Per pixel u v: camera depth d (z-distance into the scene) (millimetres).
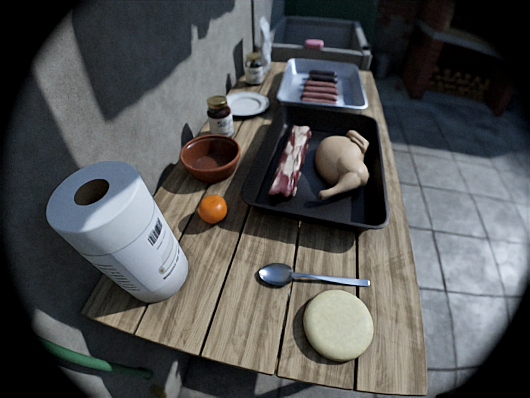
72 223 223
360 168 511
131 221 253
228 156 627
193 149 600
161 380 719
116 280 308
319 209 516
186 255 443
